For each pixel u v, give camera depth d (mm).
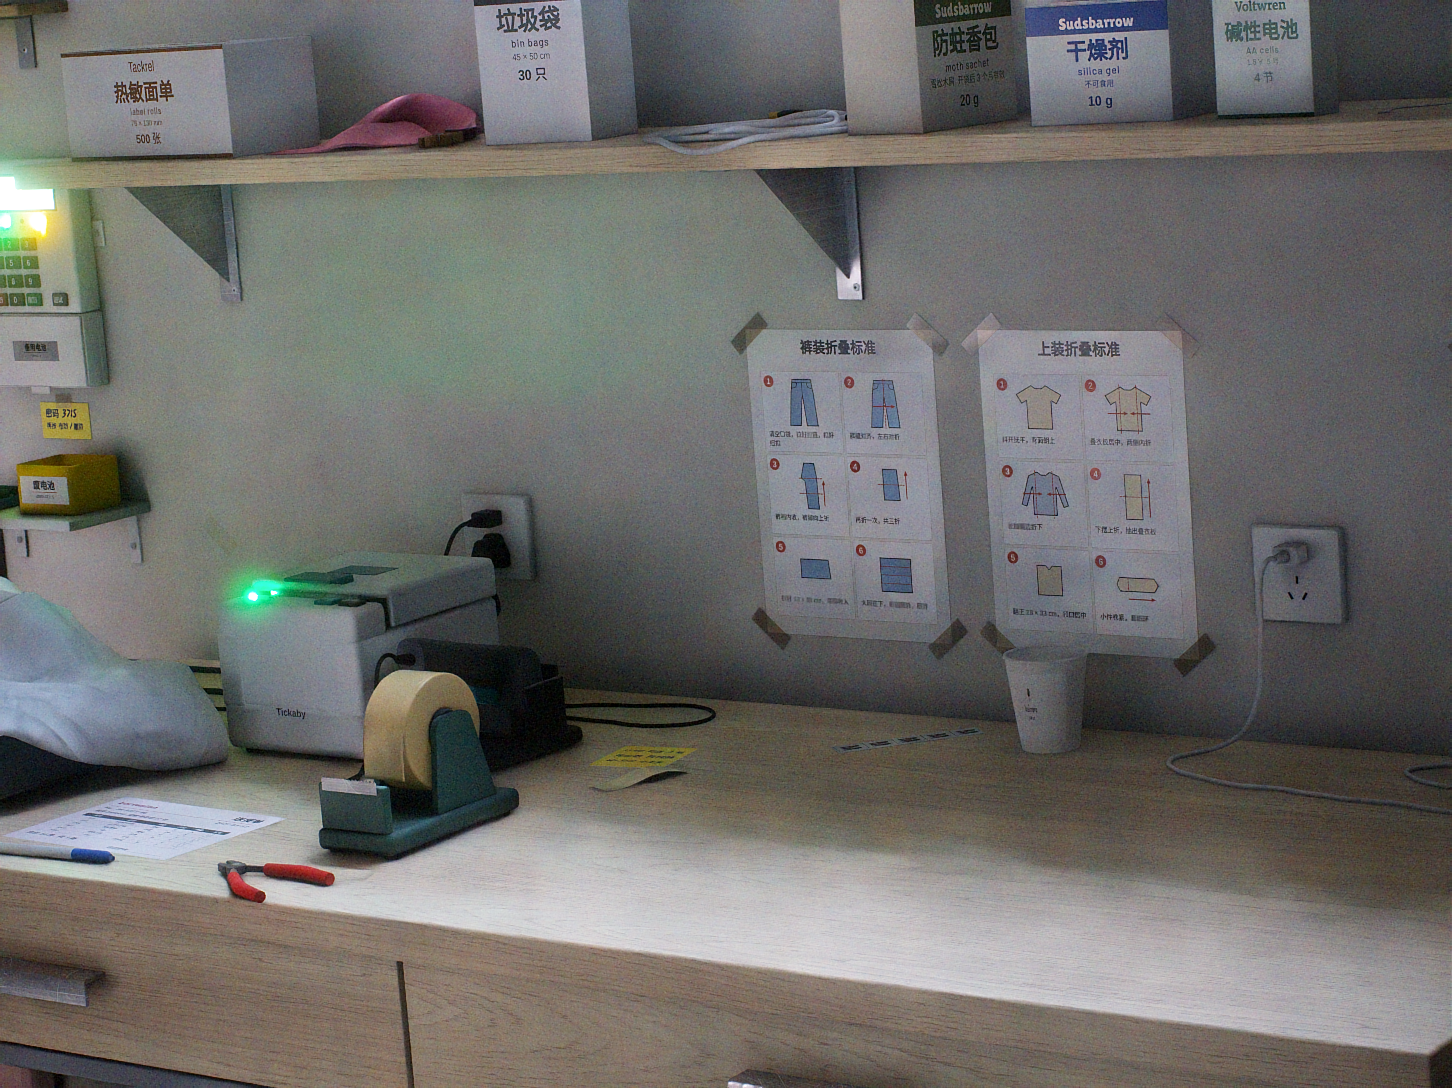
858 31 3037
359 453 3734
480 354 3614
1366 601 3087
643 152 3151
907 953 2593
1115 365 3188
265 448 3811
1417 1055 2290
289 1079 2937
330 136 3678
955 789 3064
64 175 3573
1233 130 2813
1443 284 2992
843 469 3380
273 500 3818
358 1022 2879
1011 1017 2468
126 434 3928
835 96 3310
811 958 2599
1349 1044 2318
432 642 3215
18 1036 3123
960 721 3319
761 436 3428
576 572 3593
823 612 3423
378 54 3621
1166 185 3127
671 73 3414
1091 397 3208
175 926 2936
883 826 2959
